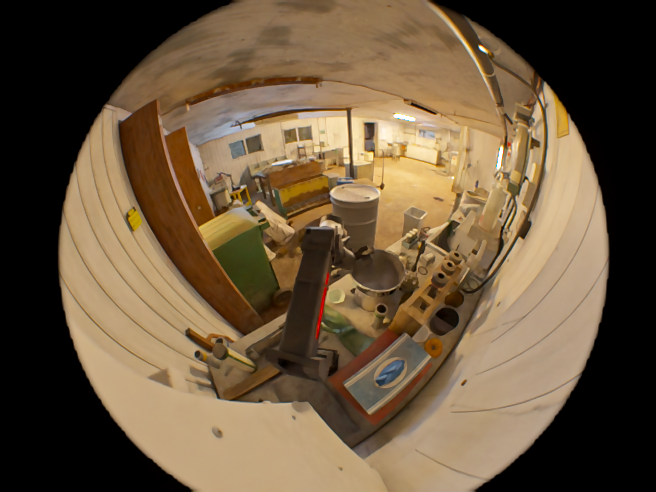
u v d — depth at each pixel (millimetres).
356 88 1370
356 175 4295
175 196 571
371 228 2117
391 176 5250
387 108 2859
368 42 342
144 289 352
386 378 338
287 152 5264
